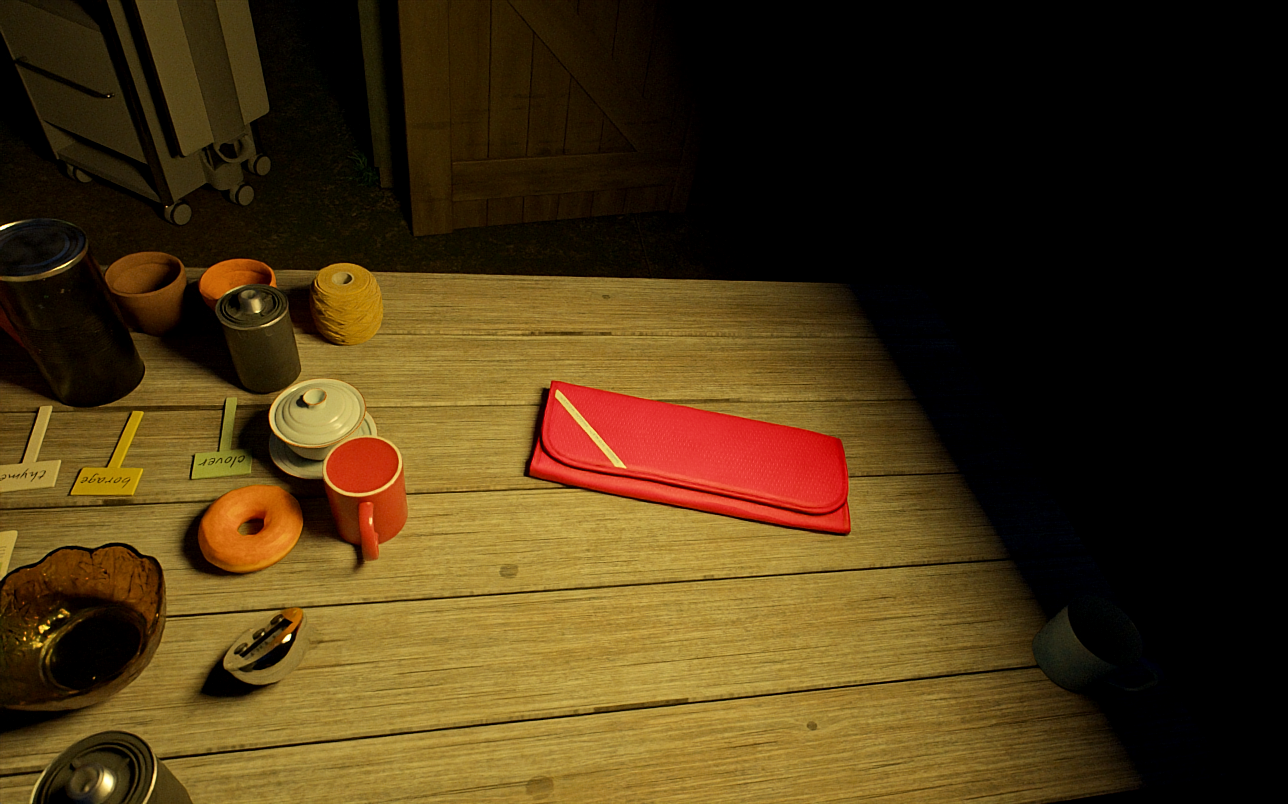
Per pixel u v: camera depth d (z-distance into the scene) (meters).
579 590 0.840
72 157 2.265
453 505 0.887
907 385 1.158
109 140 2.131
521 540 0.869
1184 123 2.944
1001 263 2.904
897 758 0.768
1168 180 2.695
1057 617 0.845
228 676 0.720
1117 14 2.560
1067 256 3.025
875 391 1.137
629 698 0.766
